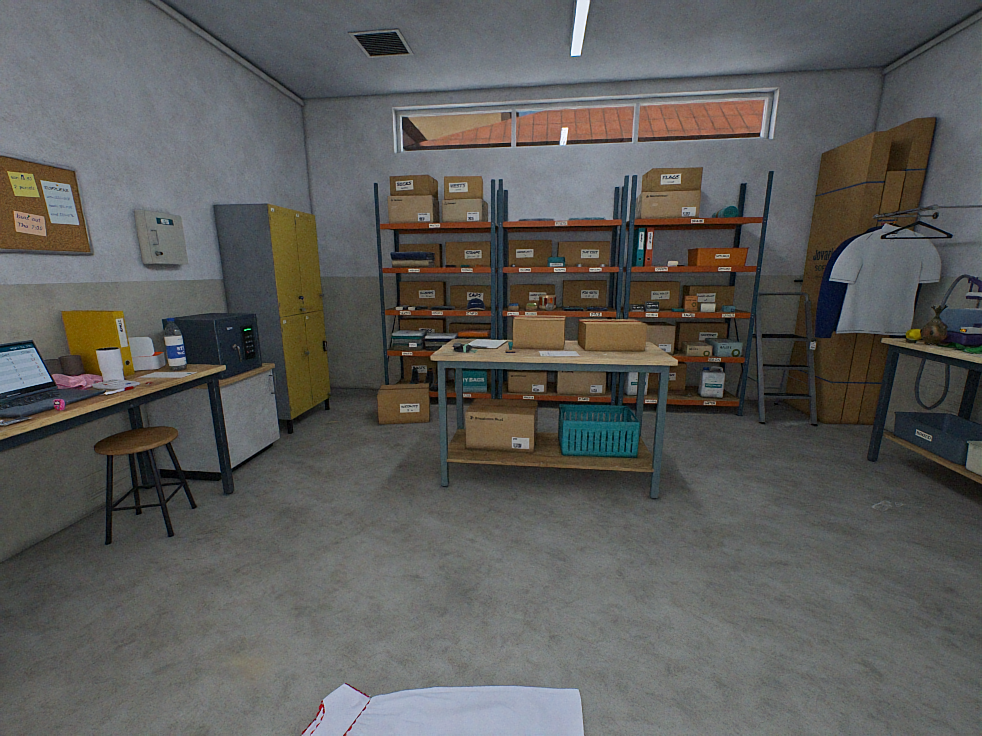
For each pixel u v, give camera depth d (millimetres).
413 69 3550
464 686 1332
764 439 3262
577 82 3808
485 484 2592
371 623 1571
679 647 1466
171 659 1429
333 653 1449
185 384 2158
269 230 3072
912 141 3099
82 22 2195
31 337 2007
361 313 4549
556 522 2197
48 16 2046
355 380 4724
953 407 2892
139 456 2506
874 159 3144
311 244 3605
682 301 4083
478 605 1654
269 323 3227
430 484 2594
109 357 1973
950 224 2944
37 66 2006
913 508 2313
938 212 3036
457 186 3739
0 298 1889
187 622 1579
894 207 3197
